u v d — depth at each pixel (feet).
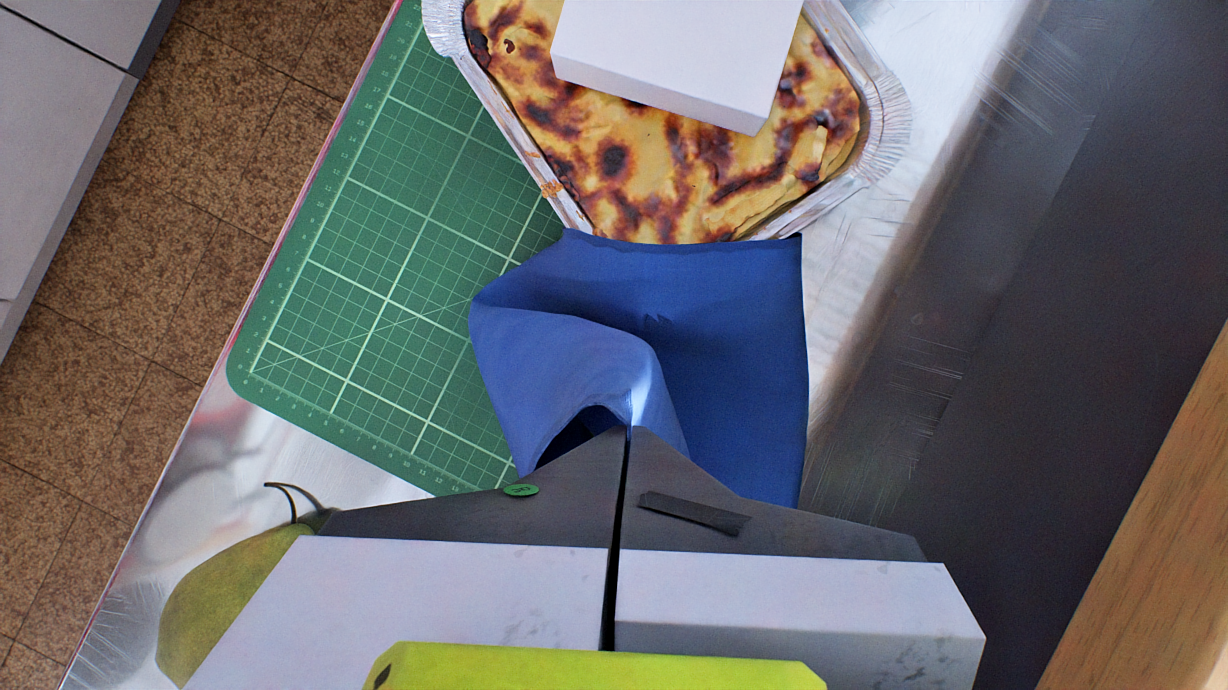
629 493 0.327
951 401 1.204
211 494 1.238
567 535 0.281
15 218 3.654
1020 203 1.205
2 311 3.847
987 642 0.833
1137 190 0.982
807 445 1.216
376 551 0.258
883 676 0.230
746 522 0.293
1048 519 0.835
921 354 1.211
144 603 1.242
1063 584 0.763
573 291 1.084
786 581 0.245
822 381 1.215
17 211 3.646
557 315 0.929
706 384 1.192
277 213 4.209
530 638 0.220
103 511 4.250
